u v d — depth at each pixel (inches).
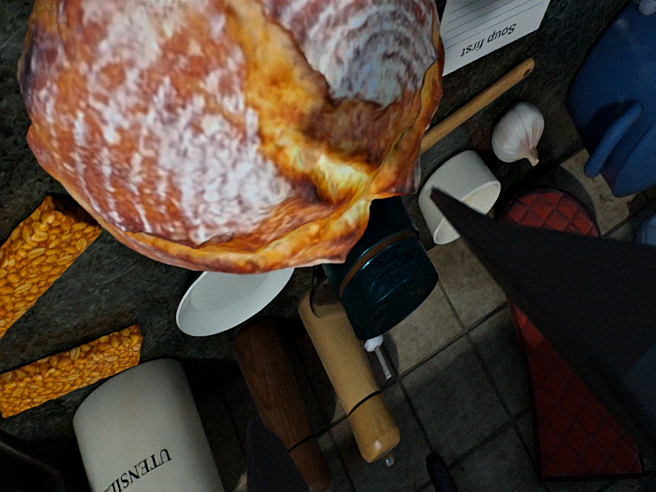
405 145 13.72
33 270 15.57
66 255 15.87
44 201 14.74
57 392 20.57
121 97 10.31
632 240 32.05
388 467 25.62
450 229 27.94
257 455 6.64
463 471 28.19
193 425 23.79
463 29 19.40
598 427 26.99
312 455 24.85
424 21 12.64
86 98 10.37
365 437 25.52
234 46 10.18
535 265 5.00
